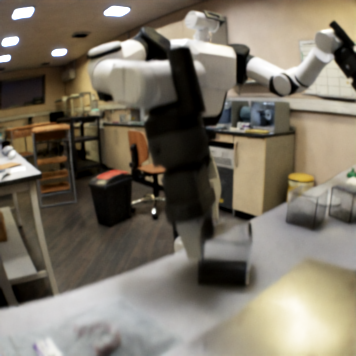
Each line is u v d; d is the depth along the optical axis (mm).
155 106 402
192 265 485
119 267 2106
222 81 939
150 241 2541
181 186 397
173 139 389
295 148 2944
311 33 2444
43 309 346
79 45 5768
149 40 774
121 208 2965
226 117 3398
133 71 374
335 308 250
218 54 890
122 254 2307
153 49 804
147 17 4240
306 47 2538
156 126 393
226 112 3384
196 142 397
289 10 2552
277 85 902
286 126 2780
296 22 2541
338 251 483
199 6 3567
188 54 364
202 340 237
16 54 5190
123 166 4738
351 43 598
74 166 4912
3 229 1868
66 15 3508
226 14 3252
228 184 3058
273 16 2743
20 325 296
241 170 2827
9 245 1828
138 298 394
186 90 366
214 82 920
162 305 379
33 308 343
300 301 279
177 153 391
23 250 1780
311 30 2431
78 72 7363
